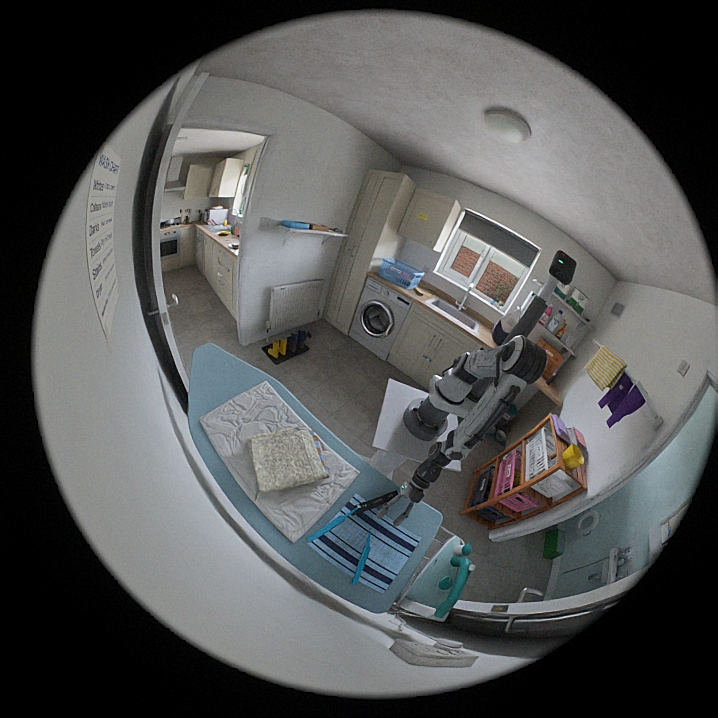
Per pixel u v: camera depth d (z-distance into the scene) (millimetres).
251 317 1720
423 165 1633
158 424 247
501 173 1007
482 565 813
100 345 78
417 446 630
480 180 1377
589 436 823
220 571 82
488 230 1758
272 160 866
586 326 1332
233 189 2038
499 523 1080
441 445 393
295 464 440
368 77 315
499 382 293
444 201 1604
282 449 457
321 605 181
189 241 2317
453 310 2184
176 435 363
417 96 442
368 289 2195
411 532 402
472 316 2197
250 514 312
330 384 1886
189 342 1517
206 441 392
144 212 350
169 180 1205
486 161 946
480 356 433
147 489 79
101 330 83
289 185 1145
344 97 542
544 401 1733
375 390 2033
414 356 2192
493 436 2037
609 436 622
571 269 307
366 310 2286
